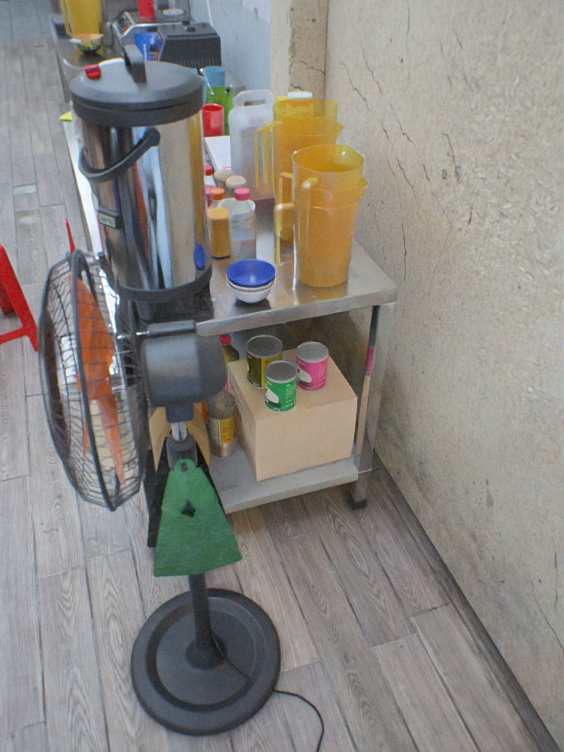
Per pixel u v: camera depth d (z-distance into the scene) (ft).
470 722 5.118
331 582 6.061
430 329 5.602
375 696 5.263
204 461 4.210
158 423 5.837
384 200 5.945
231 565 6.186
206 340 3.465
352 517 6.644
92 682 5.315
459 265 4.976
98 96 3.731
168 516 4.007
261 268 4.928
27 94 17.135
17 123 15.428
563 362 4.068
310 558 6.259
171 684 5.255
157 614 5.672
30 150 14.136
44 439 7.429
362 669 5.432
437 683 5.351
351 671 5.418
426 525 6.455
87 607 5.828
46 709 5.145
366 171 6.180
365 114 5.969
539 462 4.503
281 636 5.645
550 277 4.031
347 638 5.640
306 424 5.995
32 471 7.055
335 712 5.161
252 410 5.864
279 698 5.239
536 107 3.854
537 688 5.099
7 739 4.972
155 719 5.066
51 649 5.524
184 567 4.367
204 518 4.086
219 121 7.361
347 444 6.370
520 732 5.066
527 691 5.250
